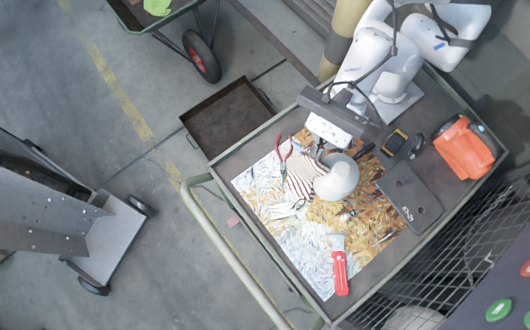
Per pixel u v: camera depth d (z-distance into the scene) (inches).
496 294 18.18
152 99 77.43
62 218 52.38
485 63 34.22
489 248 34.20
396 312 38.13
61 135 74.91
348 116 20.59
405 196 35.35
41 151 73.66
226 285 63.94
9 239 38.89
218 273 64.72
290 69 79.47
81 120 76.08
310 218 35.19
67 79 80.10
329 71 50.43
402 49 21.92
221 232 67.36
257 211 35.53
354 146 37.74
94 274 59.86
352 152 37.51
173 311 62.28
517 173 35.89
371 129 38.44
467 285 46.24
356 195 35.92
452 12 25.60
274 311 28.24
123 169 71.90
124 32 84.45
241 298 63.09
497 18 29.28
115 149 73.48
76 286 63.64
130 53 82.04
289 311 62.13
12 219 40.78
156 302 62.84
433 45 27.96
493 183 40.88
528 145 34.93
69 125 75.73
